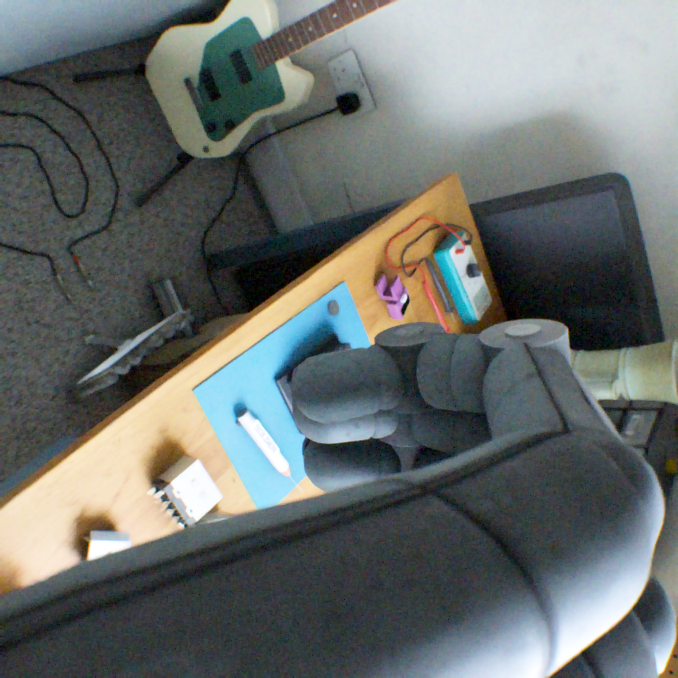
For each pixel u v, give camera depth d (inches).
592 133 42.39
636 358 31.82
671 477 36.66
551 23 39.63
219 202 62.28
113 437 21.48
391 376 4.47
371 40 48.79
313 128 57.80
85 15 39.83
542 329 4.10
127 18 44.76
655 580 2.90
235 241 63.65
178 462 23.19
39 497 19.26
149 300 55.72
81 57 50.91
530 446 2.31
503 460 2.24
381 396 4.52
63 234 49.60
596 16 37.56
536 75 42.46
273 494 26.92
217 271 61.74
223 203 62.66
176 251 58.15
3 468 44.84
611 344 41.03
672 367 29.89
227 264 58.24
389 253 34.28
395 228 34.83
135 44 55.13
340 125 55.72
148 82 56.21
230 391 25.48
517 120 45.37
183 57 48.54
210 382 24.75
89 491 20.63
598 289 39.39
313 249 56.07
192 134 52.28
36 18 35.43
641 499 2.31
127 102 54.47
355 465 5.69
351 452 5.71
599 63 39.26
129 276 54.25
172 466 23.09
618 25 37.04
